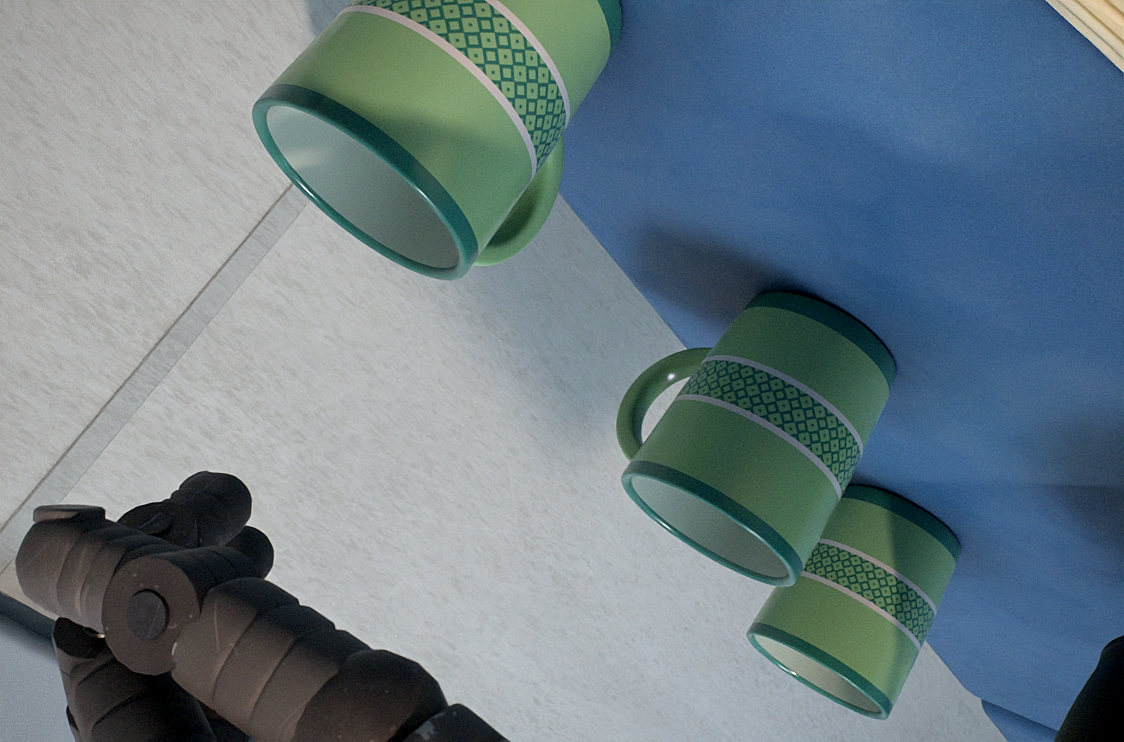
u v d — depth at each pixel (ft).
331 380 1.950
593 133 1.468
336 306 1.933
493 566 2.258
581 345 2.317
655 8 1.158
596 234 1.754
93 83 1.618
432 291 2.056
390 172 1.287
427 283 2.046
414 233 1.267
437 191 1.034
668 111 1.314
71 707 0.438
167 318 1.744
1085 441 1.397
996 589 2.047
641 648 2.591
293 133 1.198
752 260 1.509
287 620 0.393
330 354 1.940
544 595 2.363
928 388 1.525
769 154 1.265
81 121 1.616
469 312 2.118
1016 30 0.901
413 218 1.276
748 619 2.838
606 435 2.406
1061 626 2.011
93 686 0.425
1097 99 0.913
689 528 1.627
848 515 1.950
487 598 2.262
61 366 1.652
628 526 2.496
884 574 1.859
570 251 2.257
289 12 1.793
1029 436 1.472
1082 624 1.941
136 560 0.400
